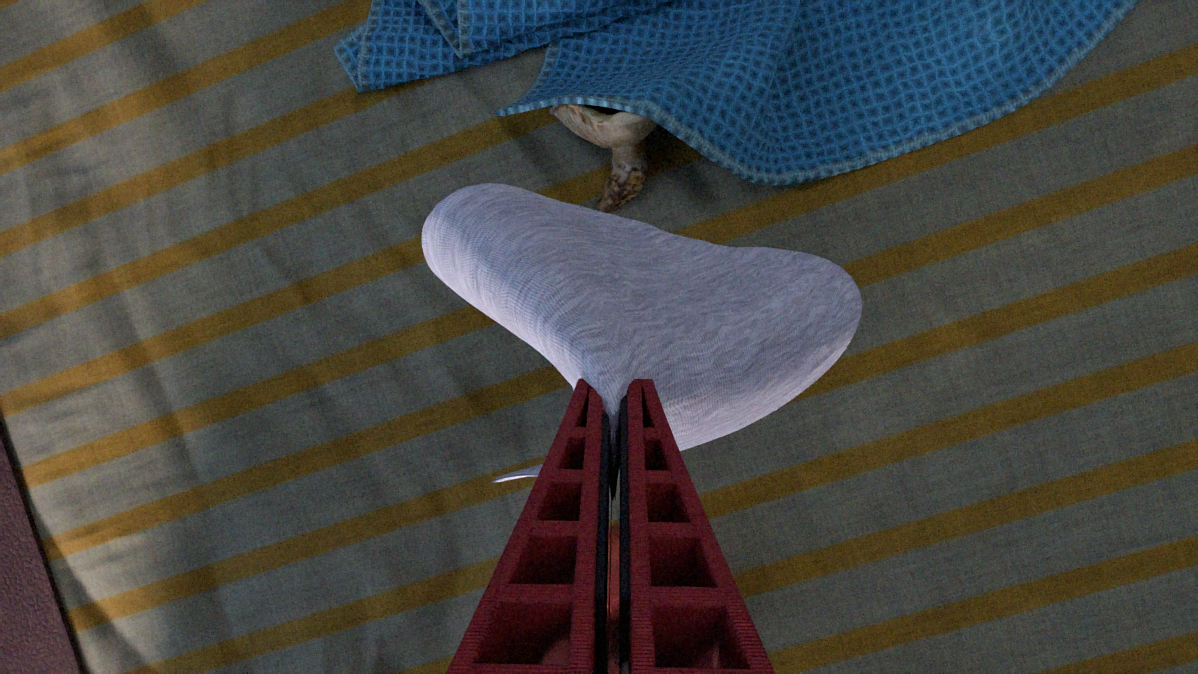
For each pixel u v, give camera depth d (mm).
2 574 345
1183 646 282
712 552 70
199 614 336
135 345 335
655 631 67
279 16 320
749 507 302
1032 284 284
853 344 294
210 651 336
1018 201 284
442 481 318
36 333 341
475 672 58
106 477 339
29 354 342
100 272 336
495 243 132
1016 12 268
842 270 152
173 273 331
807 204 294
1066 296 283
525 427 313
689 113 255
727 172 298
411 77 305
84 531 342
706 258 158
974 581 291
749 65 263
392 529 322
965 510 291
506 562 69
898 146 285
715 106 259
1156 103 276
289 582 329
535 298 113
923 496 293
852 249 293
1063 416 285
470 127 311
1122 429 282
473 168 311
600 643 71
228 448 331
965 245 287
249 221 325
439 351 316
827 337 145
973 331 288
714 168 298
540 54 306
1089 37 276
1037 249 284
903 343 291
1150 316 279
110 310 336
